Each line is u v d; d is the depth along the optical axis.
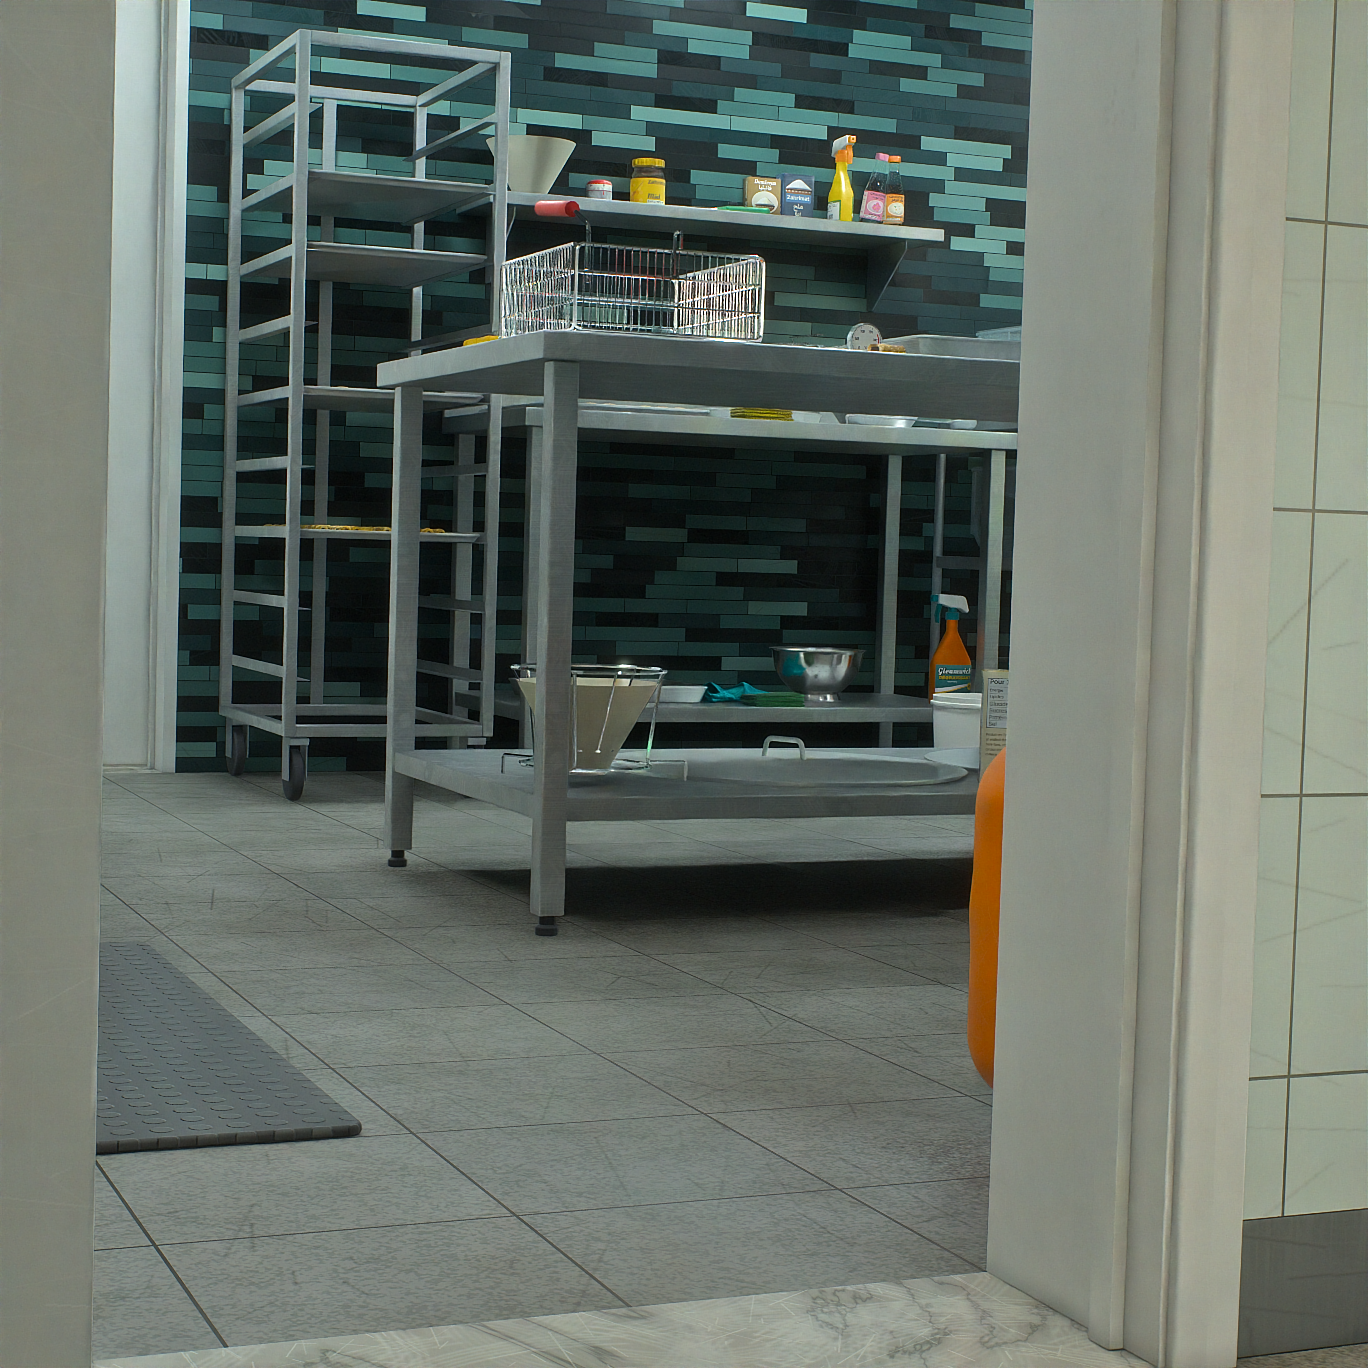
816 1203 2.128
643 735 6.242
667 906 3.866
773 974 3.274
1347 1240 1.777
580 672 3.605
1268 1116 1.743
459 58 5.244
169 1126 2.288
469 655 6.049
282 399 5.376
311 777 5.768
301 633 5.881
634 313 6.163
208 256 5.740
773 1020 2.953
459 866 4.267
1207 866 1.696
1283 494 1.716
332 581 5.903
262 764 5.863
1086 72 1.816
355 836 4.651
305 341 5.842
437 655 6.017
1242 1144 1.719
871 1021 2.966
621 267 6.142
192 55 5.698
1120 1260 1.754
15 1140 0.517
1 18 0.502
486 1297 1.835
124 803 5.095
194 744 5.797
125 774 5.704
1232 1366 1.727
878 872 4.358
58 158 0.508
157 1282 1.847
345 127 5.848
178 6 5.678
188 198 5.714
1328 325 1.722
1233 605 1.689
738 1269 1.926
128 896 3.797
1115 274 1.779
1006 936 1.914
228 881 3.995
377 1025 2.849
